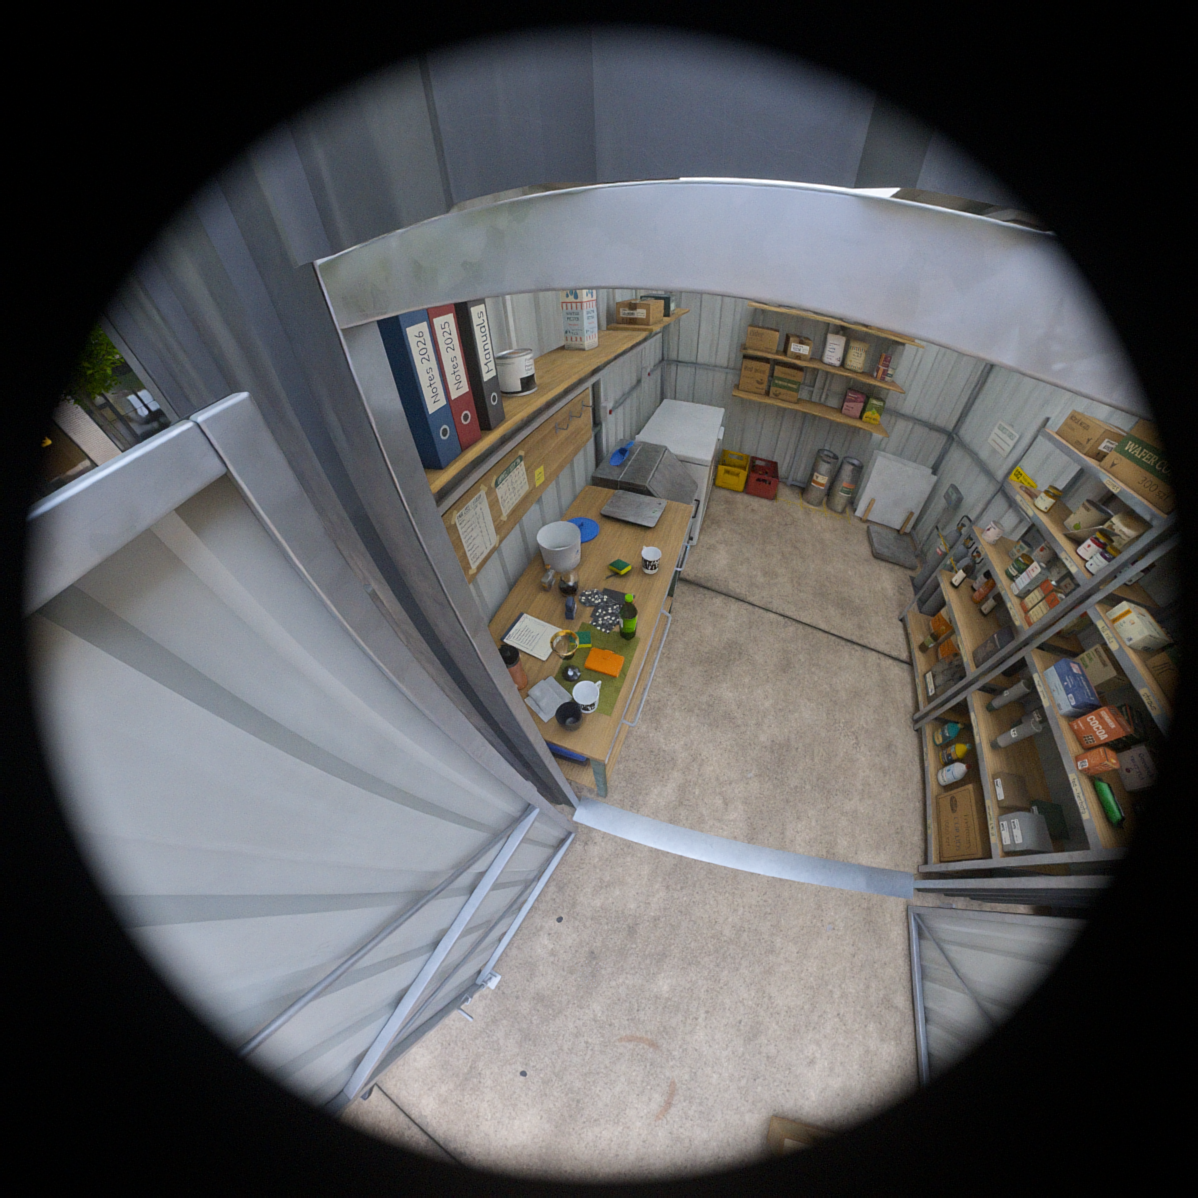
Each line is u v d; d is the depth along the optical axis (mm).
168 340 221
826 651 2335
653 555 1618
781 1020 1019
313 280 163
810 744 1927
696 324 2811
